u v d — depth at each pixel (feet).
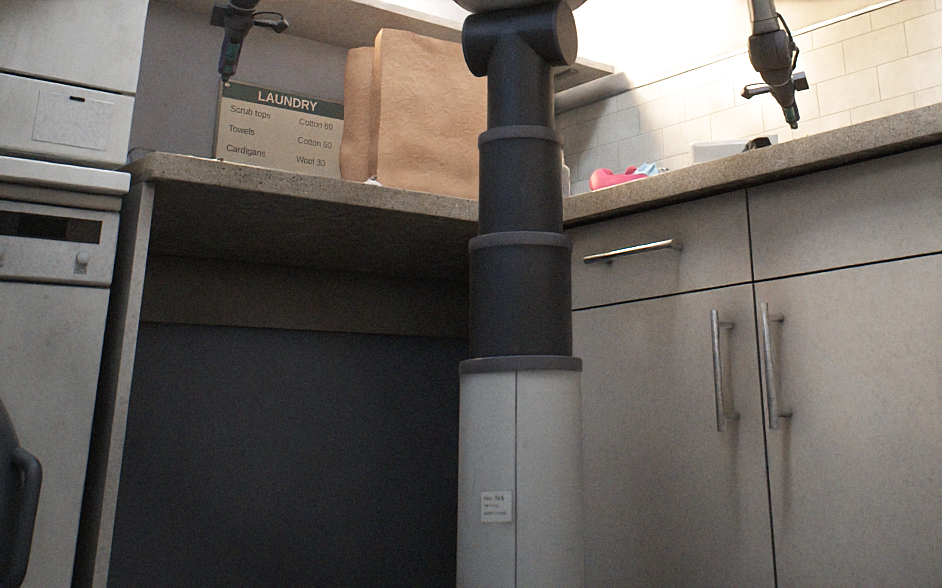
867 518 4.784
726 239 5.692
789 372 5.236
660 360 5.807
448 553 7.906
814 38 7.984
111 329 5.039
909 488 4.684
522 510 4.212
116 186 5.067
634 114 9.092
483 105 7.367
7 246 4.729
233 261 7.308
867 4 7.759
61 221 4.906
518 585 4.118
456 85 7.282
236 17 5.322
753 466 5.251
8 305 4.679
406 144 6.922
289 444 7.320
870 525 4.767
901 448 4.752
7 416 4.466
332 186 5.767
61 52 5.130
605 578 5.716
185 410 6.917
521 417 4.334
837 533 4.866
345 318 7.785
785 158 5.388
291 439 7.339
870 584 4.703
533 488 4.248
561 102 9.805
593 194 6.271
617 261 6.197
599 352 6.127
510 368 4.394
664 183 5.909
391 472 7.775
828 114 7.739
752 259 5.568
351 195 5.831
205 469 6.900
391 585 7.538
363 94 7.212
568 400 4.452
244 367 7.256
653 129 8.898
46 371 4.709
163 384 6.869
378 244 6.916
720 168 5.661
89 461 4.869
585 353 6.200
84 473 4.700
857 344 5.019
